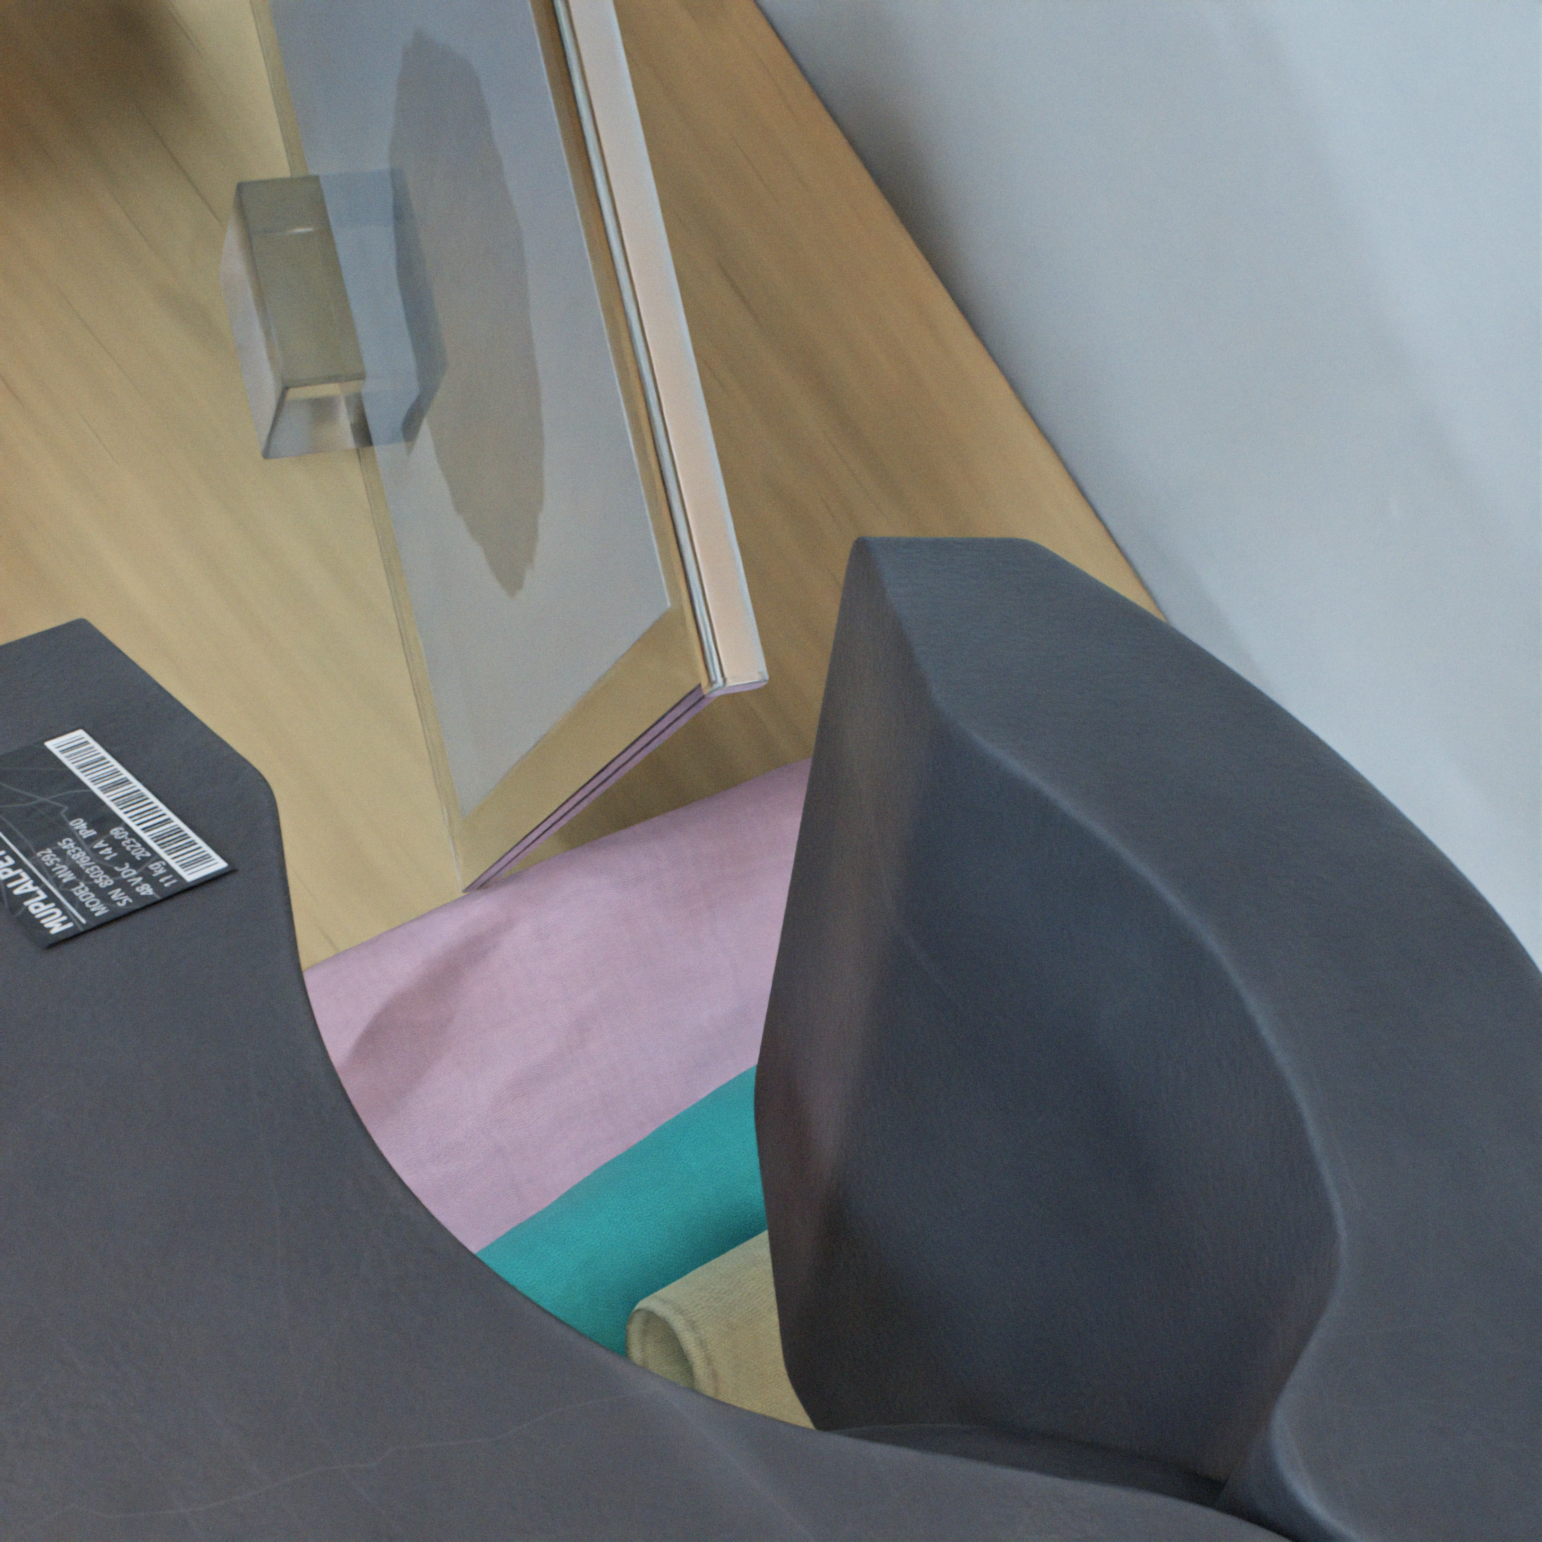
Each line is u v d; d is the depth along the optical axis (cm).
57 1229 9.2
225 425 32.5
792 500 35.2
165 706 12.2
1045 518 36.6
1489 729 35.4
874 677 14.0
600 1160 33.0
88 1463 8.4
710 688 20.7
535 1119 32.7
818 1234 16.6
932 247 38.6
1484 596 33.6
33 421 31.7
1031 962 12.6
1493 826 36.8
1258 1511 9.2
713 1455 8.7
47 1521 8.3
